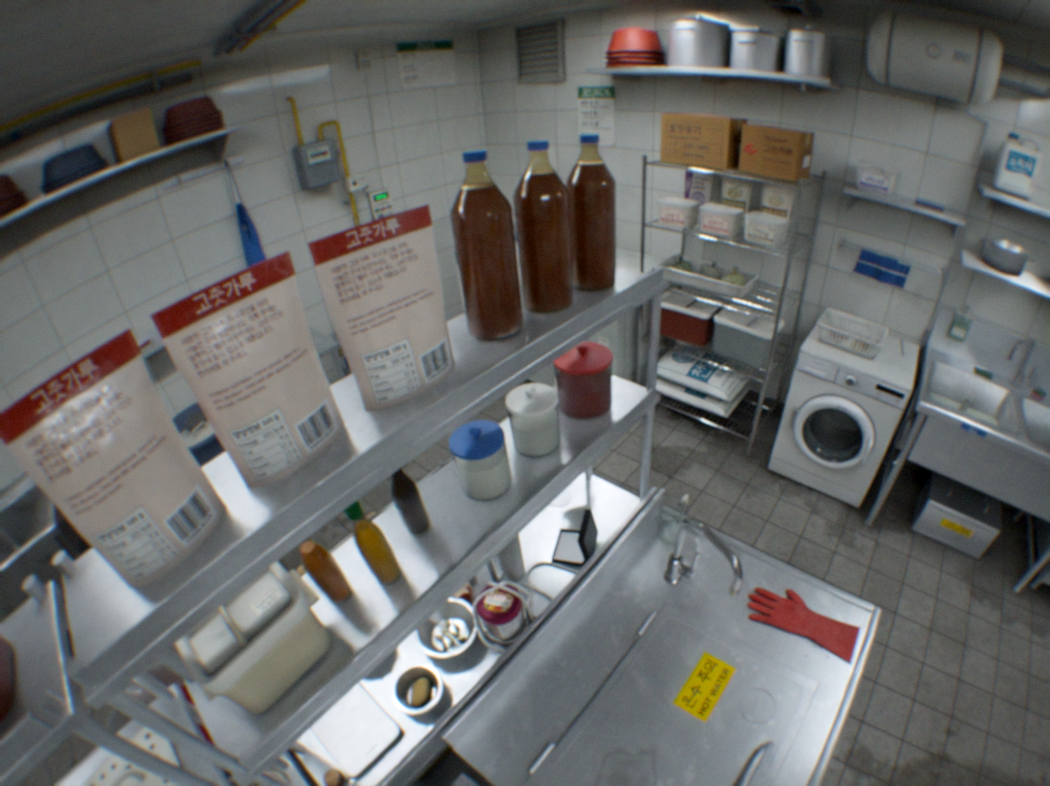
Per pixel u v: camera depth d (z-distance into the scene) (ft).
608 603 4.007
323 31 6.544
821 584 4.022
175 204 5.977
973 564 7.161
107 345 1.079
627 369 9.942
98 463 1.078
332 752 2.820
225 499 1.695
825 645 3.568
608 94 8.654
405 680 3.325
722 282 8.162
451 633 3.705
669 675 3.431
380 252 1.872
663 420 10.509
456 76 9.540
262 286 1.523
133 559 1.246
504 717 3.212
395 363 2.067
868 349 7.099
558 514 4.802
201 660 1.689
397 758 2.899
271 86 6.409
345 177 8.375
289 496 1.722
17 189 3.254
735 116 7.577
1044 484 5.515
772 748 2.928
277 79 6.426
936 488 7.555
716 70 6.310
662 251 10.191
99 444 1.080
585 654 3.636
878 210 7.048
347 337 1.915
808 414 7.849
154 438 1.262
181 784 1.319
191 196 6.165
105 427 1.098
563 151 10.129
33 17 1.483
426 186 10.397
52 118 3.449
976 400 7.068
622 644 3.703
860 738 5.174
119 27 2.716
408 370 2.132
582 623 3.857
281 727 1.756
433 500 3.090
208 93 5.534
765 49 5.879
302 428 1.792
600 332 9.286
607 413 3.809
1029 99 4.508
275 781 1.824
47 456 0.937
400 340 2.051
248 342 1.513
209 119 5.196
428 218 1.981
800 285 8.738
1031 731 4.697
